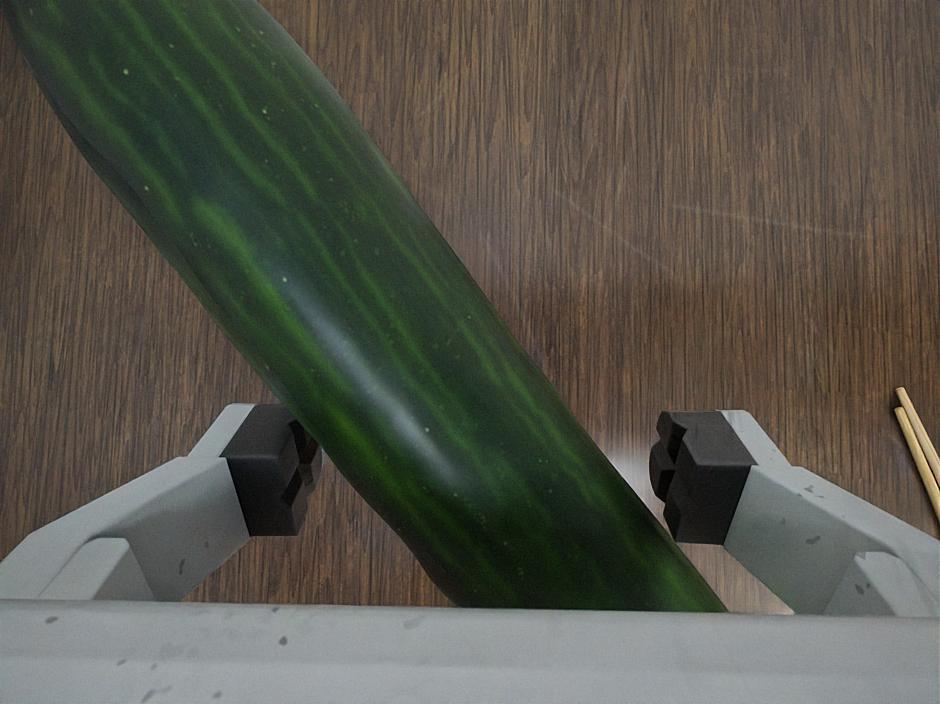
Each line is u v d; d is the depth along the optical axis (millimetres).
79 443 354
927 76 353
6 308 362
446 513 72
